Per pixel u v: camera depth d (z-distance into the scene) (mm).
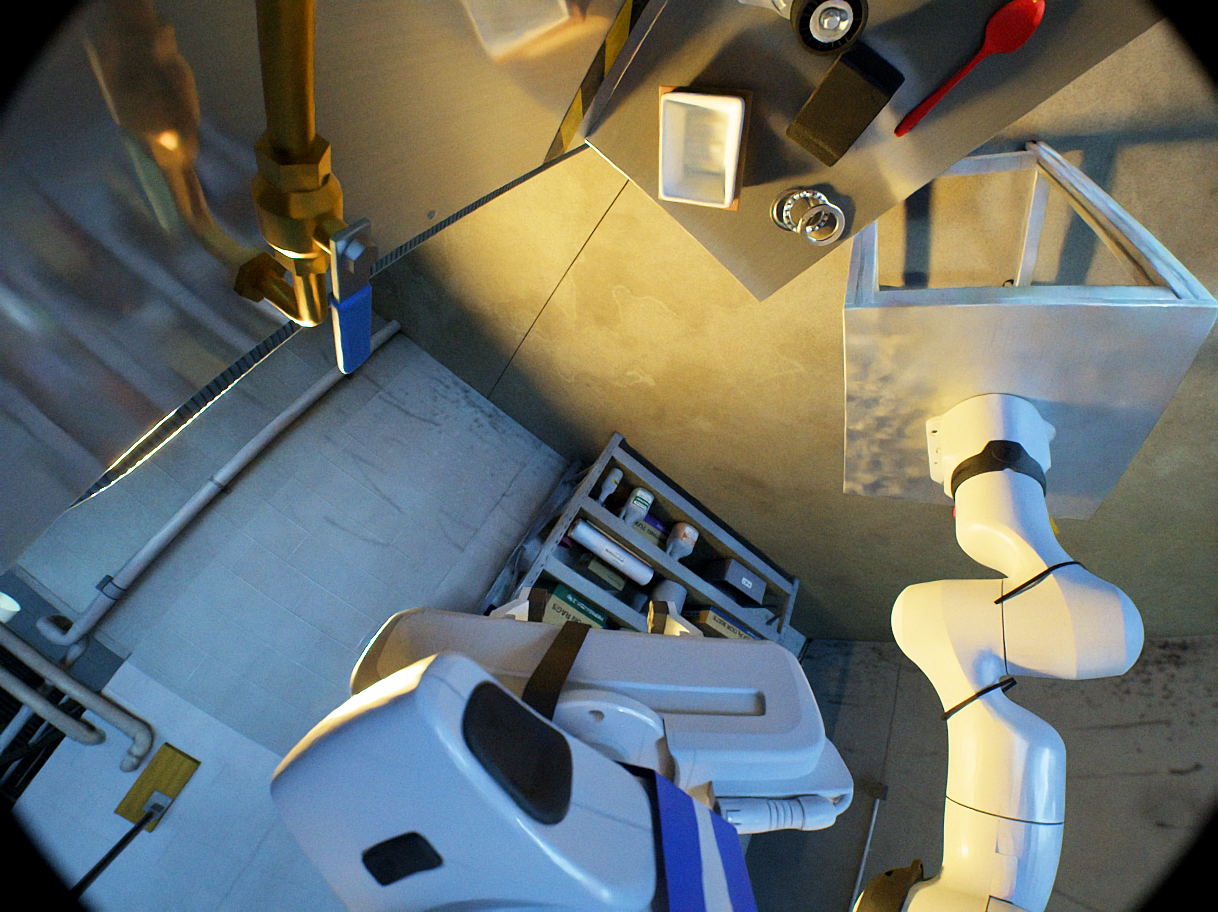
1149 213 734
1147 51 533
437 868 68
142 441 243
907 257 1146
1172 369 372
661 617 234
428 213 314
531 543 2808
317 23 122
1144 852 1208
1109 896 1198
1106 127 673
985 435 506
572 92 348
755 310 1539
